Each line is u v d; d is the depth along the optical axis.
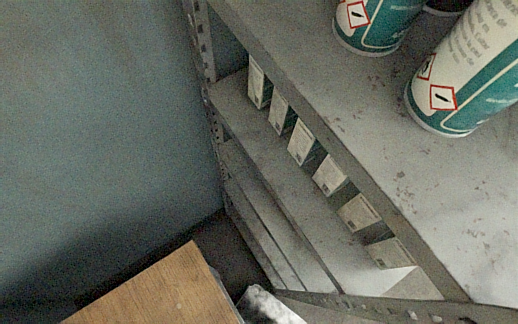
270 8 0.292
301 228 0.483
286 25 0.285
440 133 0.242
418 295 1.461
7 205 0.542
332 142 0.254
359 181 0.249
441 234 0.215
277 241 0.738
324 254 0.469
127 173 0.694
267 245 1.045
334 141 0.250
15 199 0.541
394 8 0.225
